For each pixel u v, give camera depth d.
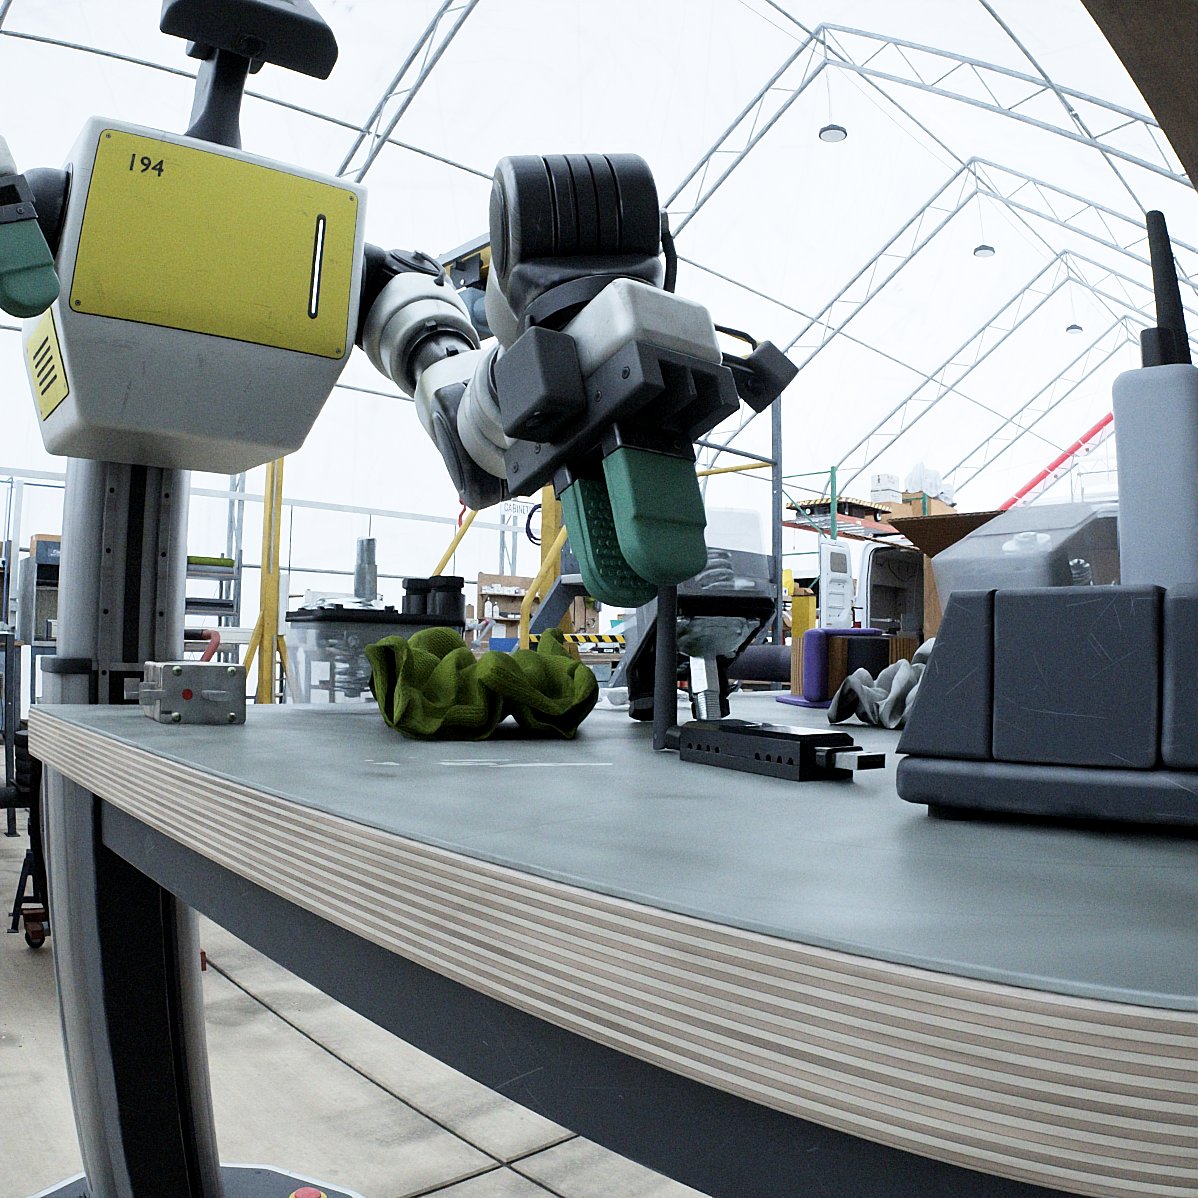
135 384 0.741
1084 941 0.120
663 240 0.445
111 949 0.470
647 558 0.360
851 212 11.952
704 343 0.382
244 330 0.793
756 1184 0.164
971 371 16.633
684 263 11.698
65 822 0.859
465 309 0.921
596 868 0.176
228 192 0.779
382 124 8.453
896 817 0.230
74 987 0.850
